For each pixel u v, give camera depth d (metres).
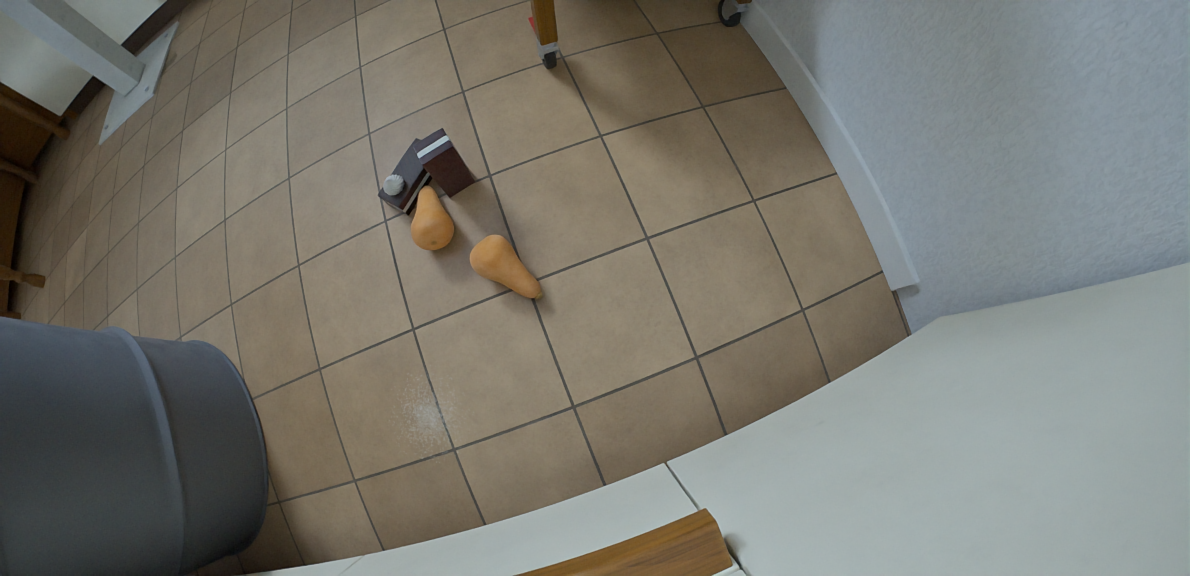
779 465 0.317
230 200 0.637
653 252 0.616
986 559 0.100
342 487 0.559
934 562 0.119
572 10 0.693
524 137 0.646
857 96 0.521
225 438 0.478
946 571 0.110
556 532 0.365
